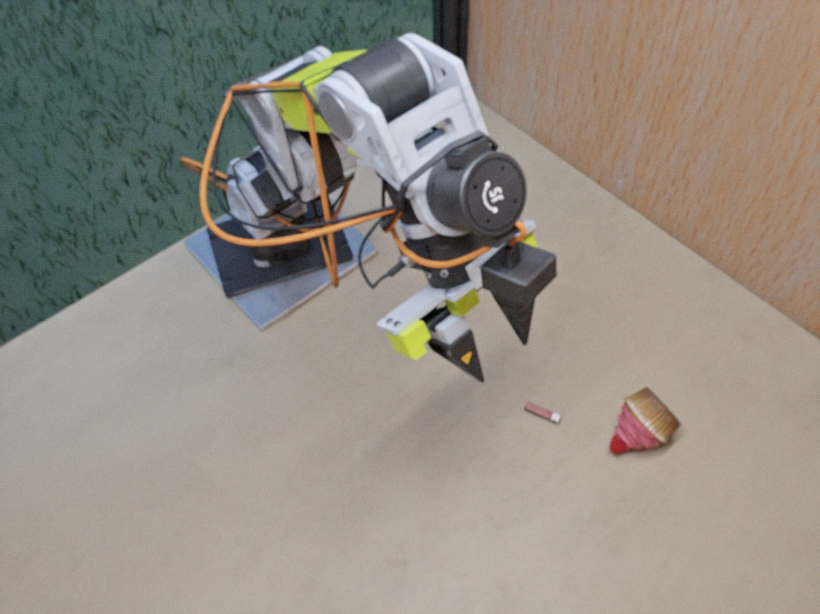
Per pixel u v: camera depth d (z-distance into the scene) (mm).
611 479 793
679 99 844
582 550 750
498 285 520
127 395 869
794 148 763
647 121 902
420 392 860
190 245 988
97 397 869
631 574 735
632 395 794
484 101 1148
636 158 955
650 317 912
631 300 927
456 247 543
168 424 846
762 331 895
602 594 725
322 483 799
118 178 2259
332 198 1044
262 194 791
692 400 844
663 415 764
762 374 861
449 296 550
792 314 898
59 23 2755
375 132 466
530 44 989
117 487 804
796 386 851
